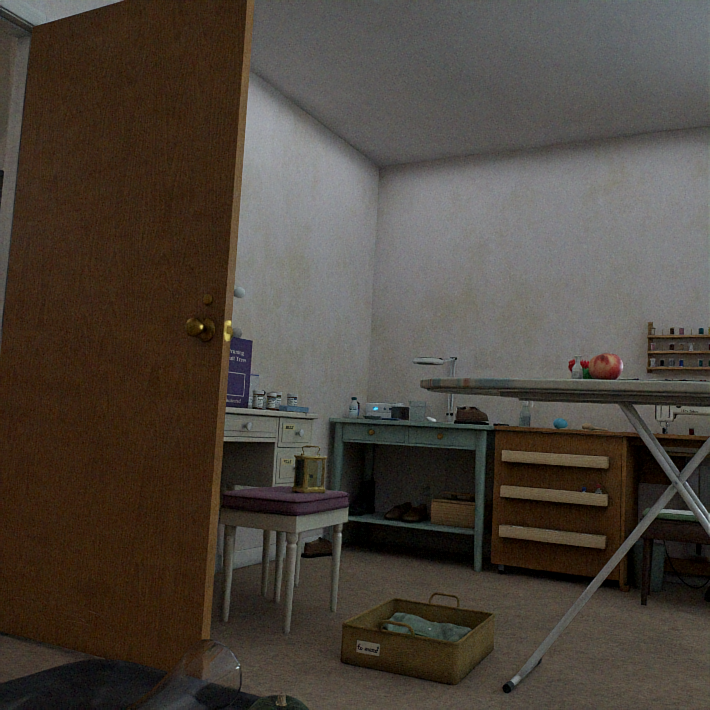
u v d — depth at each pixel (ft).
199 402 6.920
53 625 7.467
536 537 12.367
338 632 8.647
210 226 7.082
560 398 7.181
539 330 14.513
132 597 7.040
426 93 12.830
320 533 14.399
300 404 13.747
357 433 14.321
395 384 15.801
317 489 9.305
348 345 15.340
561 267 14.446
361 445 15.865
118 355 7.450
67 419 7.682
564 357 14.237
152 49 7.684
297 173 13.616
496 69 11.852
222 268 6.962
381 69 12.061
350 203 15.383
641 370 13.577
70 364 7.747
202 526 6.754
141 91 7.693
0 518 7.986
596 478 12.242
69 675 3.188
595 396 7.033
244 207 12.223
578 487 12.357
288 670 7.220
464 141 14.848
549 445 12.647
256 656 7.597
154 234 7.400
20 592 7.729
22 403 8.018
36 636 7.558
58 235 8.038
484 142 14.843
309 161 13.977
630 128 13.801
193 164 7.262
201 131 7.260
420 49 11.361
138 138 7.641
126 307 7.469
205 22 7.387
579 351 14.120
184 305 7.126
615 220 14.071
